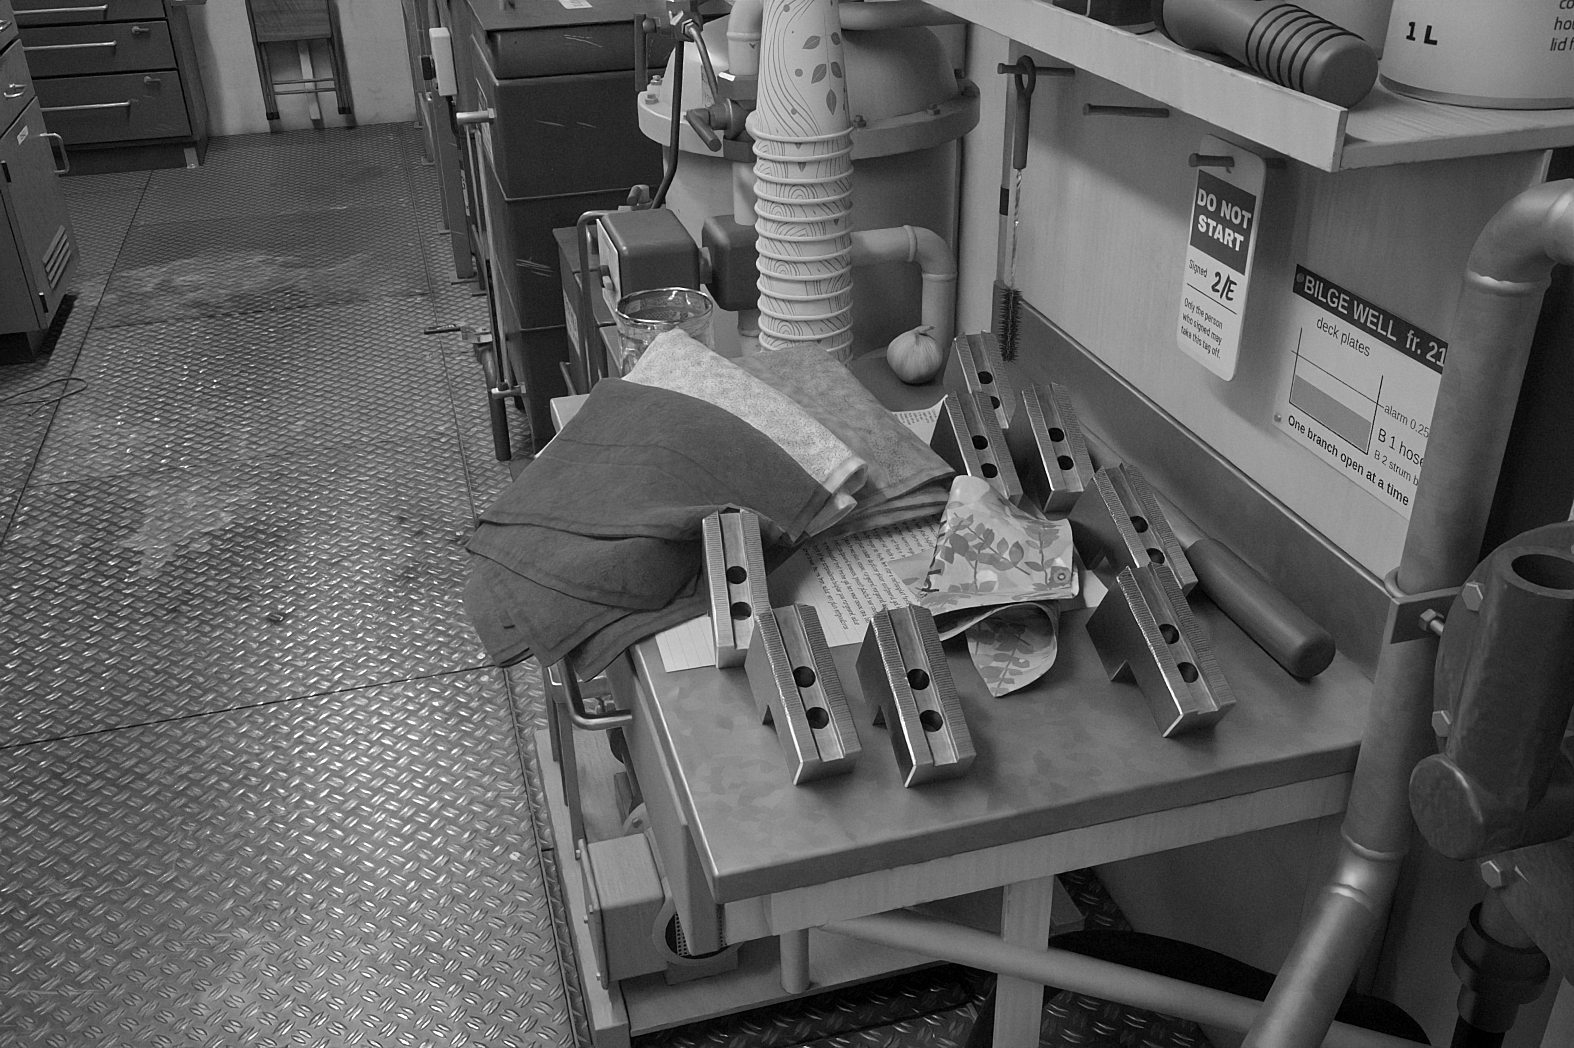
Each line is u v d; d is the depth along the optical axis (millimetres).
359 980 1826
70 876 2007
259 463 3151
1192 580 901
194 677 2429
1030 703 835
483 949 1867
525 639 903
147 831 2086
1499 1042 1063
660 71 2666
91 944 1892
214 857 2034
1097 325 1126
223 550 2812
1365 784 781
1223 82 710
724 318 1624
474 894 1957
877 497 1001
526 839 2052
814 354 1129
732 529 896
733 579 904
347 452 3191
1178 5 784
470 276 4197
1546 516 1073
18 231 3528
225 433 3293
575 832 1886
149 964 1858
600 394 1021
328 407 3412
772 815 753
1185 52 746
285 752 2243
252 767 2211
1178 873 1733
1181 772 777
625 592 907
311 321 3925
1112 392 1109
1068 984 829
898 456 1021
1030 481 1082
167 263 4390
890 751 798
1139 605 815
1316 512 882
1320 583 882
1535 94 680
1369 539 835
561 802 2014
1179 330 935
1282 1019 749
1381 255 789
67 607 2637
